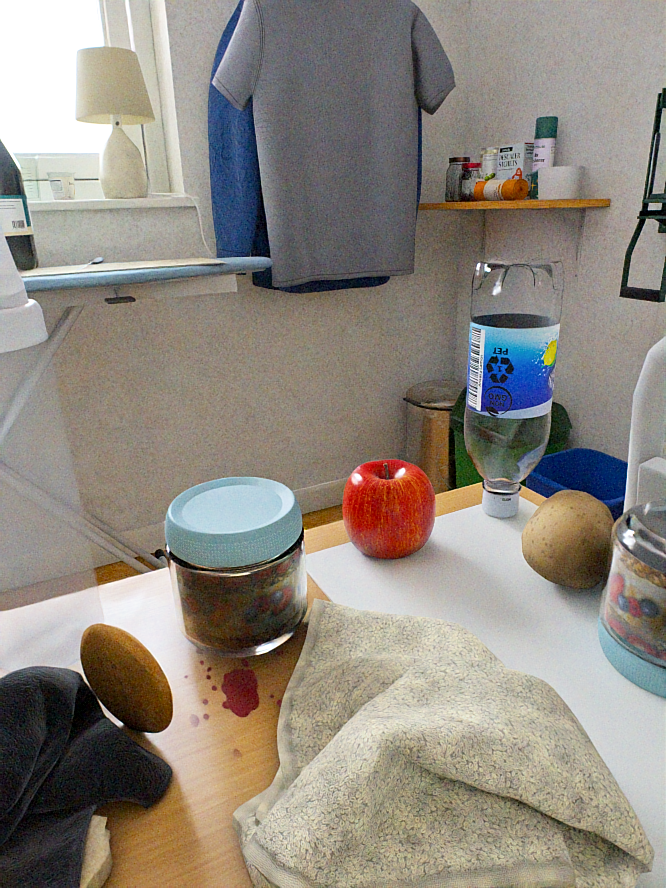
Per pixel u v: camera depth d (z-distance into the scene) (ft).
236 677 1.195
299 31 4.673
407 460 6.999
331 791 0.778
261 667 1.224
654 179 4.667
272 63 4.600
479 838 0.766
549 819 0.799
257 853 0.778
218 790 0.964
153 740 1.059
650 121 4.603
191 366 5.902
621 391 5.314
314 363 6.507
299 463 6.825
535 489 5.160
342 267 5.473
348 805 0.760
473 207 5.522
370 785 0.769
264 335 6.144
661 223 4.508
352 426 6.993
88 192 5.481
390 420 7.214
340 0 4.703
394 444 7.358
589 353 5.547
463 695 0.897
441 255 6.800
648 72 4.540
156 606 1.422
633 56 4.619
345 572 1.522
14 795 0.855
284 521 1.173
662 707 1.087
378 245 5.536
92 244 5.164
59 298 4.296
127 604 1.432
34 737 0.916
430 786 0.835
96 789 0.910
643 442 1.553
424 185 6.423
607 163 5.004
